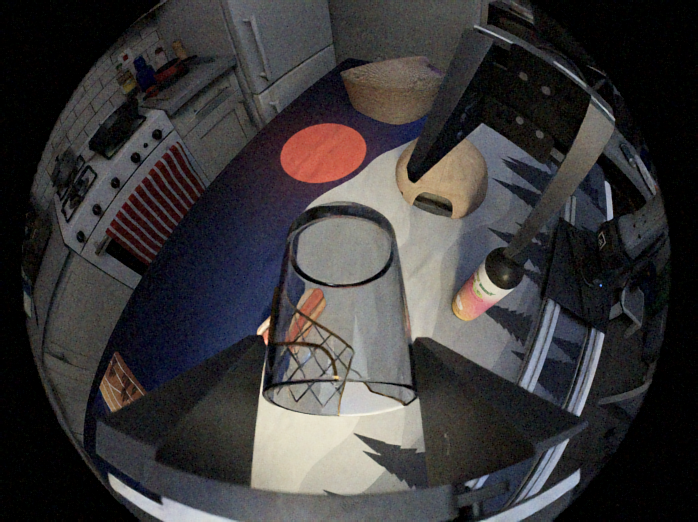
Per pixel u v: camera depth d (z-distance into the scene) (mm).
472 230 521
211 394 68
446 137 146
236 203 588
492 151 596
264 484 374
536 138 137
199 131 1016
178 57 888
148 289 529
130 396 436
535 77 103
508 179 562
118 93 875
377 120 654
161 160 846
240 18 708
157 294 522
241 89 1087
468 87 122
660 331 766
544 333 404
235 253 541
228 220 573
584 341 404
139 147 775
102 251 805
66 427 361
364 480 372
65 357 706
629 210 1091
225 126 1137
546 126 126
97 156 763
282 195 584
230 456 74
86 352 857
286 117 688
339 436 405
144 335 490
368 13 1161
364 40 1371
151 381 452
